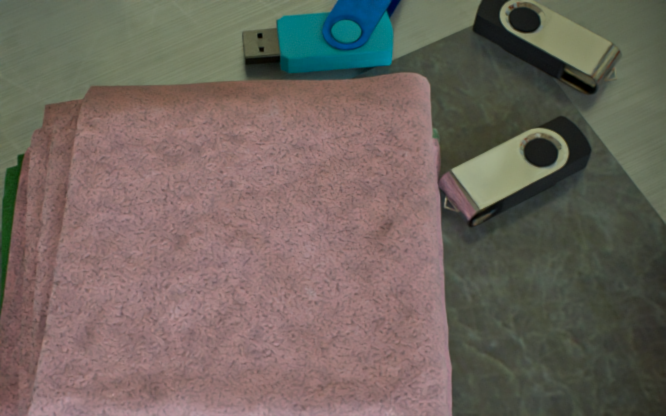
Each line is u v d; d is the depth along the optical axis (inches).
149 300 17.68
